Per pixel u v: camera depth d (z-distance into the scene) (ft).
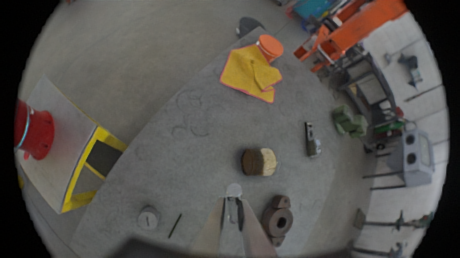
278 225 1.515
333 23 2.493
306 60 7.385
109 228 0.967
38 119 0.628
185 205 1.292
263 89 1.834
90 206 0.945
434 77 3.241
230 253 1.305
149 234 1.101
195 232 1.255
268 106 1.867
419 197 3.830
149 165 1.262
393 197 5.750
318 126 2.144
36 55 2.274
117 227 1.003
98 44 3.721
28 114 0.480
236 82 1.769
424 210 3.032
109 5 4.074
